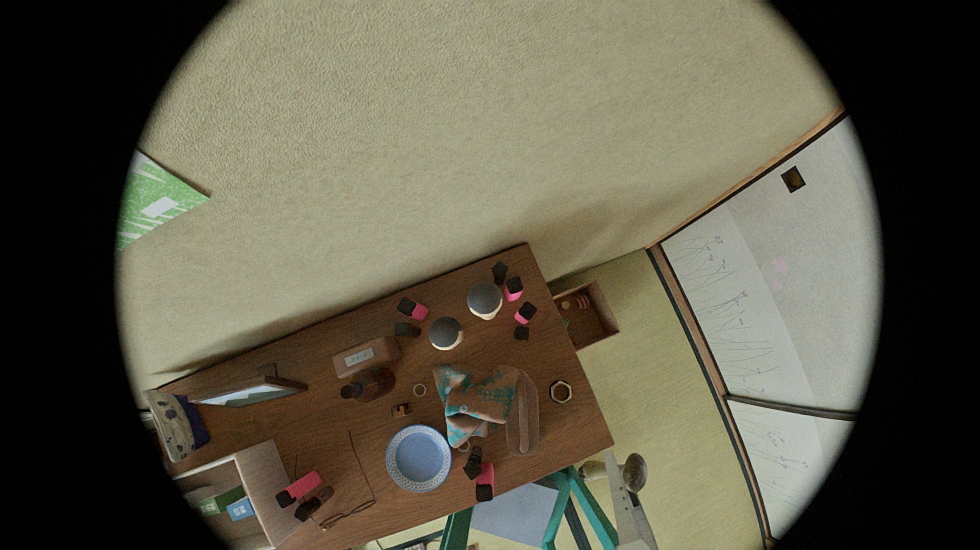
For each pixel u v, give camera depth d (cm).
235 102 16.2
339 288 51.4
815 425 100.0
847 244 75.7
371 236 38.9
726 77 33.9
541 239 72.0
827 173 74.9
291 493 48.4
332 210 30.5
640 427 153.2
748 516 143.3
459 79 21.7
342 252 39.8
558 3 18.5
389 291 64.2
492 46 20.1
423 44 18.1
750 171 91.1
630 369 158.8
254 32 13.2
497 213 47.7
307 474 55.5
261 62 14.8
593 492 147.1
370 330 63.2
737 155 68.2
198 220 23.3
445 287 65.0
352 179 27.4
